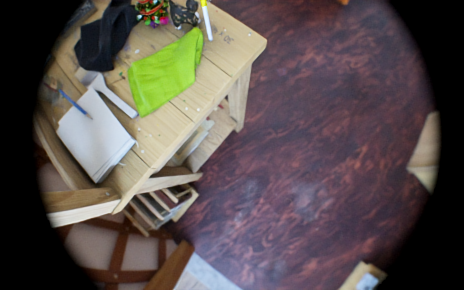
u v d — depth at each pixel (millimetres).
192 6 373
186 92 411
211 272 1135
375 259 1133
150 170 389
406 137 1299
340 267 1133
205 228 1193
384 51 1443
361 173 1252
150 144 390
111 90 415
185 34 441
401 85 1382
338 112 1337
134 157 385
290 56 1425
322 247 1162
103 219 766
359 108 1343
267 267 1143
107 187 360
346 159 1272
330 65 1411
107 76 422
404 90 1374
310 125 1320
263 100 1357
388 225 1178
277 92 1368
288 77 1391
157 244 1027
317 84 1380
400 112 1337
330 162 1269
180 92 410
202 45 429
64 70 429
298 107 1345
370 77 1393
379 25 1499
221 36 439
